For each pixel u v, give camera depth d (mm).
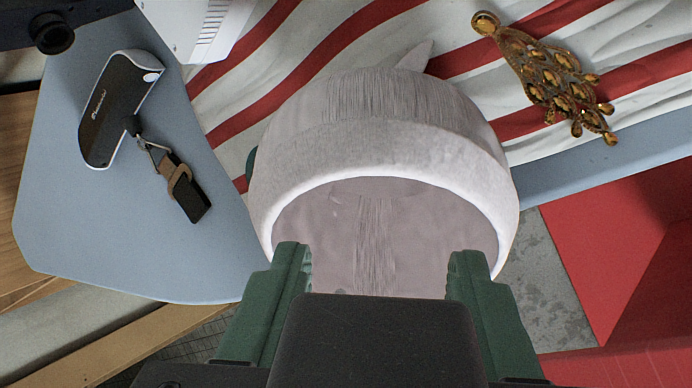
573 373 323
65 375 1362
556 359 329
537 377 128
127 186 586
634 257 1127
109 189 610
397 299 99
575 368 322
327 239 349
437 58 334
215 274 536
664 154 278
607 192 1122
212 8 378
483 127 271
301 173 243
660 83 268
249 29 417
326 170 238
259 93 430
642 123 279
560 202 1186
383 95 253
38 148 684
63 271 744
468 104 275
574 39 286
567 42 288
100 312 1483
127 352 1480
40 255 775
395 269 347
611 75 280
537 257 1267
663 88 268
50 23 399
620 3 269
